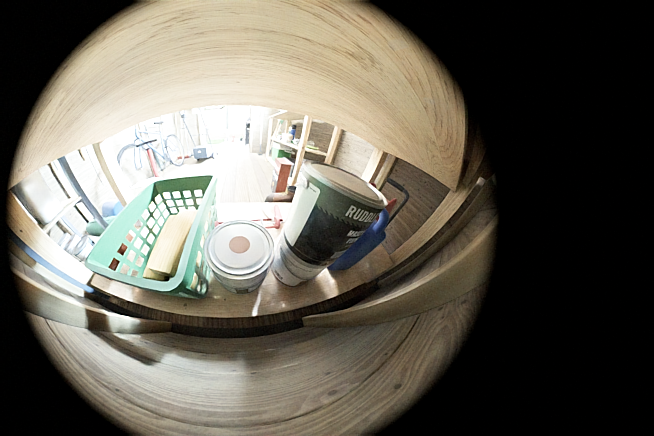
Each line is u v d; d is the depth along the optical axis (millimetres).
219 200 1036
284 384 54
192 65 57
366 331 102
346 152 749
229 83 122
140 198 292
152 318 327
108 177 309
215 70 77
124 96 58
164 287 115
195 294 209
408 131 66
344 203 105
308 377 56
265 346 211
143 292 234
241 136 5251
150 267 231
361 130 230
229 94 178
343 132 714
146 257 301
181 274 133
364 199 88
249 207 579
